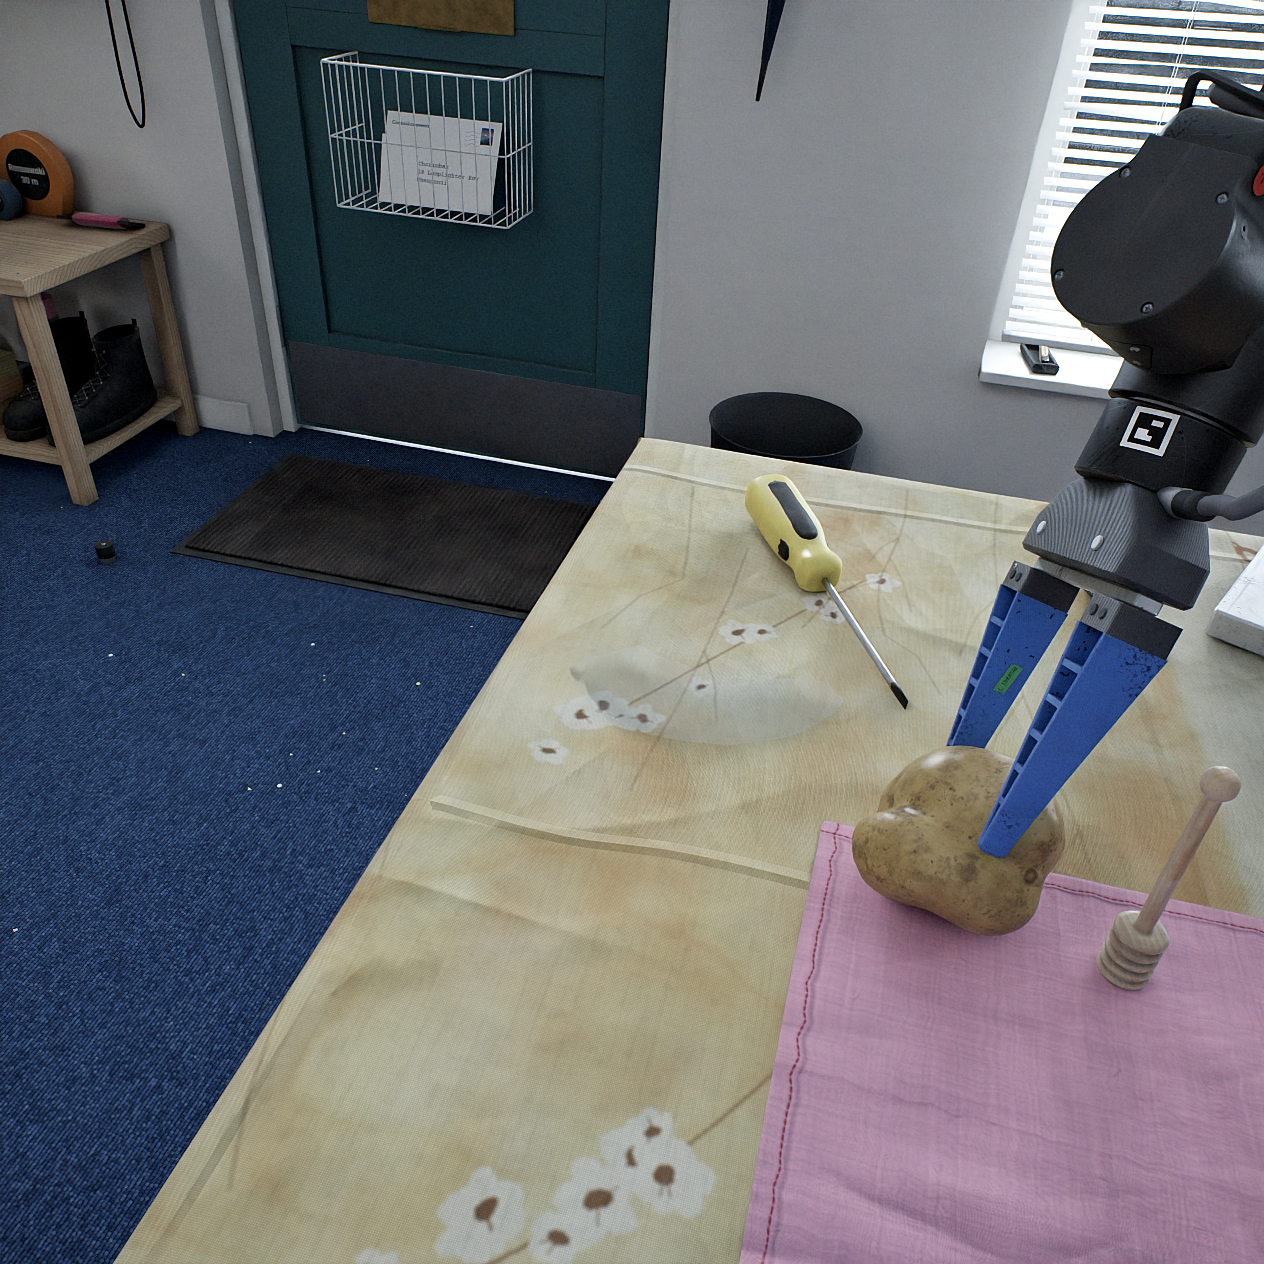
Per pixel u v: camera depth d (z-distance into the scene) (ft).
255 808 4.897
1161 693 1.908
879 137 5.780
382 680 5.703
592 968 1.372
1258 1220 1.150
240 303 7.439
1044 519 1.473
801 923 1.444
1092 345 5.877
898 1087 1.251
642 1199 1.138
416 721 5.444
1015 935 1.445
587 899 1.463
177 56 6.584
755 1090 1.245
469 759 1.666
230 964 4.208
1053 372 6.205
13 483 7.243
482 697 1.794
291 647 5.902
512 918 1.428
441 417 7.702
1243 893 1.532
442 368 7.475
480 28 6.161
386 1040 1.269
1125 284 1.138
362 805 4.944
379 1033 1.276
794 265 6.275
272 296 7.489
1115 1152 1.199
